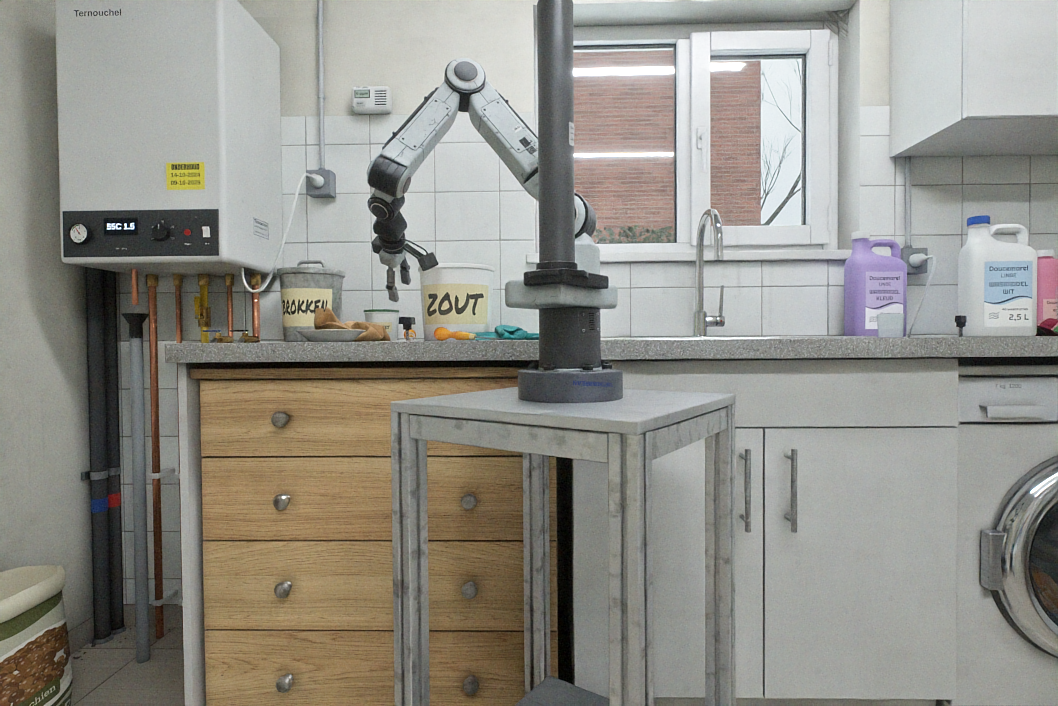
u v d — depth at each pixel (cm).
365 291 183.2
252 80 164.1
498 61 180.6
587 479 122.3
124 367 185.6
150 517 186.4
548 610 120.8
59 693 138.2
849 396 120.6
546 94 81.1
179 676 158.7
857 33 179.1
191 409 125.7
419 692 91.7
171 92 149.1
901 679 121.5
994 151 172.5
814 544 121.4
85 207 150.3
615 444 68.5
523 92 180.6
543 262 81.6
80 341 175.1
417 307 182.9
